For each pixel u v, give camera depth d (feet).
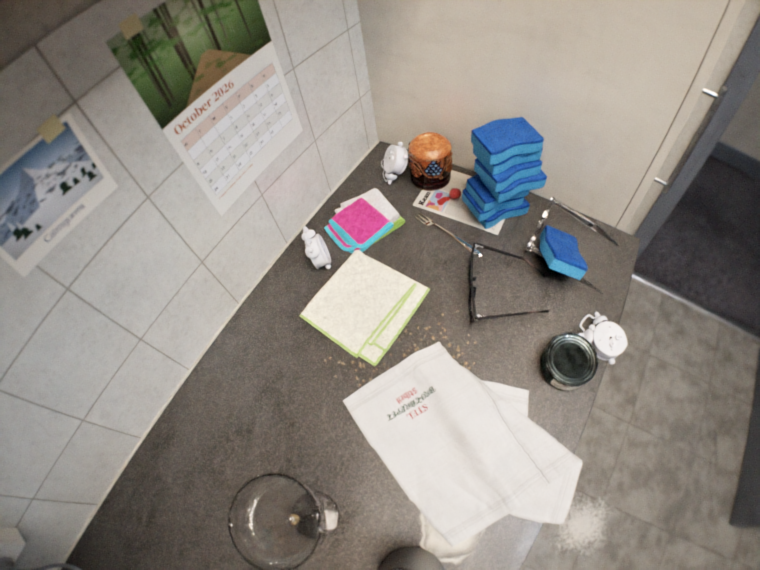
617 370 4.644
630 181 1.888
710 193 5.971
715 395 4.252
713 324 4.747
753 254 5.230
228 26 1.305
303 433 1.802
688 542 3.436
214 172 1.630
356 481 1.668
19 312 1.037
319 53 1.838
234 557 1.519
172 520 1.614
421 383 1.837
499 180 1.896
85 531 1.582
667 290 5.100
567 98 1.727
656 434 4.158
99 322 1.379
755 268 5.096
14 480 1.154
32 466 1.230
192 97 1.341
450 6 1.638
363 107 2.433
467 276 2.142
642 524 3.661
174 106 1.290
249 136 1.715
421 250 2.258
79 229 1.156
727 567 3.168
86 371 1.390
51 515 1.373
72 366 1.316
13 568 1.046
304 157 2.157
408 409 1.803
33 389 1.167
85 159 1.069
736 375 4.325
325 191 2.505
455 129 2.326
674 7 1.086
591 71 1.535
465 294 2.088
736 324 4.674
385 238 2.328
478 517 1.527
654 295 5.102
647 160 1.722
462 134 2.330
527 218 2.304
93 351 1.395
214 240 1.820
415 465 1.674
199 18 1.179
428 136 2.313
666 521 3.618
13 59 0.728
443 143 2.257
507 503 1.504
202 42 1.248
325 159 2.344
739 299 4.879
